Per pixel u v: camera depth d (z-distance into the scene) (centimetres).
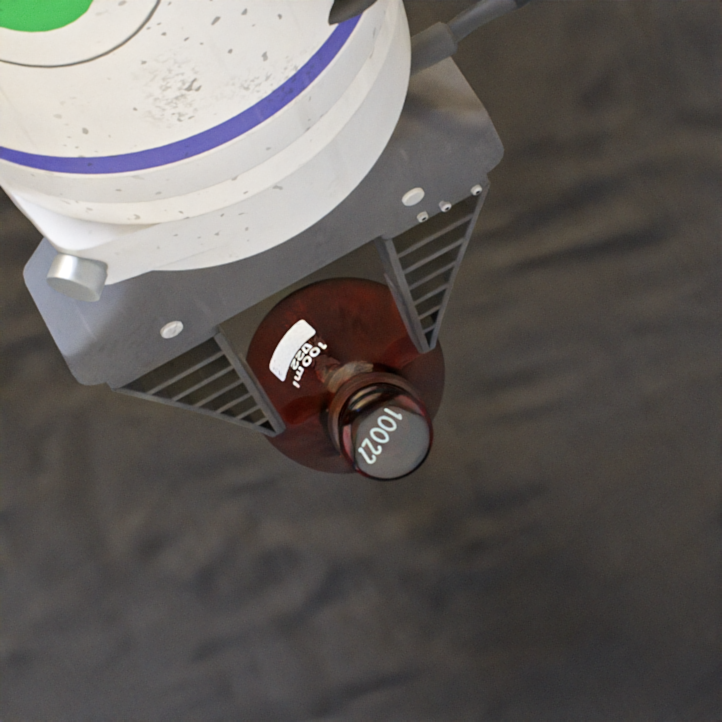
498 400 67.6
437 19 69.5
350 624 66.5
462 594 66.6
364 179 45.1
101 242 37.1
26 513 67.0
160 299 45.2
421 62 44.6
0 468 67.2
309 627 66.4
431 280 54.8
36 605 66.6
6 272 68.2
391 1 37.3
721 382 67.6
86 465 67.2
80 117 32.8
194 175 35.4
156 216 36.8
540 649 66.3
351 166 38.8
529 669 66.2
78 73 31.5
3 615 66.5
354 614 66.5
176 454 67.3
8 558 66.8
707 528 66.9
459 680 66.2
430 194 47.3
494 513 67.0
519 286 68.1
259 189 36.8
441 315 56.6
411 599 66.6
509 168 68.7
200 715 66.0
